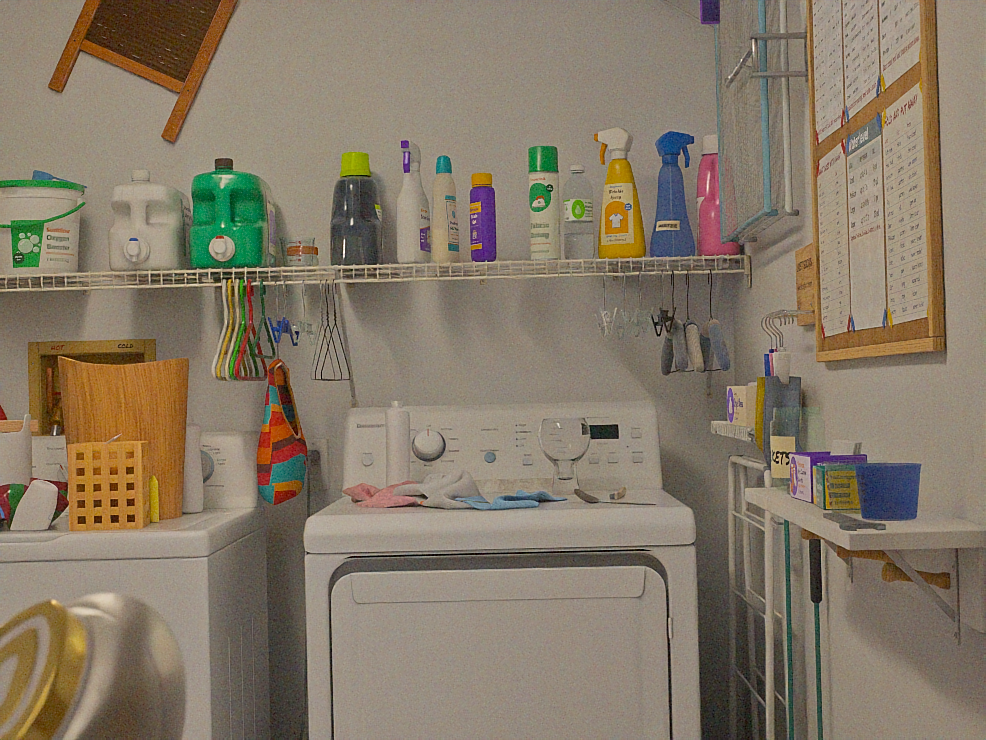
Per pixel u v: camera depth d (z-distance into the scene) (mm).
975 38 1686
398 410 3227
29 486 2870
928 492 1929
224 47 3660
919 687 1998
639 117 3642
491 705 2761
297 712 3636
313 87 3656
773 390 2573
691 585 2763
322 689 2771
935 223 1833
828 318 2471
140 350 3648
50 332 3657
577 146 3644
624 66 3645
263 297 3336
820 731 2573
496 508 2829
